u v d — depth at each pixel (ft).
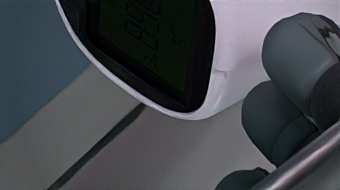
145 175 1.496
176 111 0.503
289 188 0.205
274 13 0.457
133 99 1.242
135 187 1.489
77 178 1.538
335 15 0.504
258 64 0.472
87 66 1.102
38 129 1.127
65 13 0.539
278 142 0.421
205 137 1.500
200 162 1.475
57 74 1.069
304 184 0.209
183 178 1.468
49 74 1.058
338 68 0.356
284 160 0.419
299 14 0.395
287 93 0.383
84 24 0.532
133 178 1.500
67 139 1.187
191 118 0.496
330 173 0.210
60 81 1.082
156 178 1.485
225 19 0.434
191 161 1.482
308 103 0.370
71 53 1.063
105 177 1.520
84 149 1.232
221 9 0.431
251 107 0.441
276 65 0.384
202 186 1.448
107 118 1.225
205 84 0.471
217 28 0.438
